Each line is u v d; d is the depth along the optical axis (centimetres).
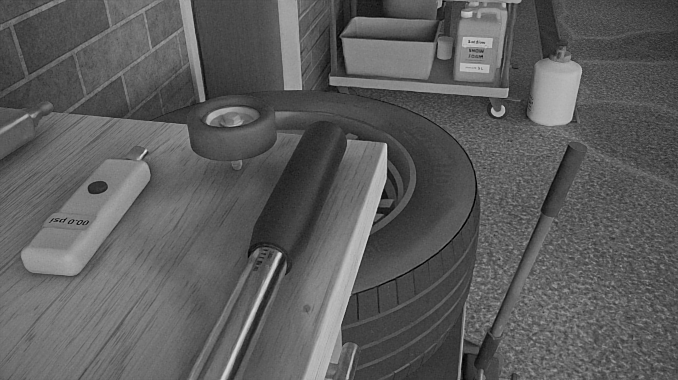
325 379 50.9
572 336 147.8
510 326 151.0
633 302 157.2
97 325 30.6
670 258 171.6
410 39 270.0
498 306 157.1
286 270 31.8
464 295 87.2
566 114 239.1
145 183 40.9
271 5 209.2
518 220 188.6
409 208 83.6
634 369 138.9
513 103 260.1
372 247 75.5
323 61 268.5
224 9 169.5
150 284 33.1
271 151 45.3
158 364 28.4
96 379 27.7
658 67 290.2
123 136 47.9
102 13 108.3
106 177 39.3
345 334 71.1
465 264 82.6
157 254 35.3
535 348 144.9
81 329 30.4
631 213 190.3
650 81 276.5
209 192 40.8
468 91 239.3
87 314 31.2
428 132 101.1
